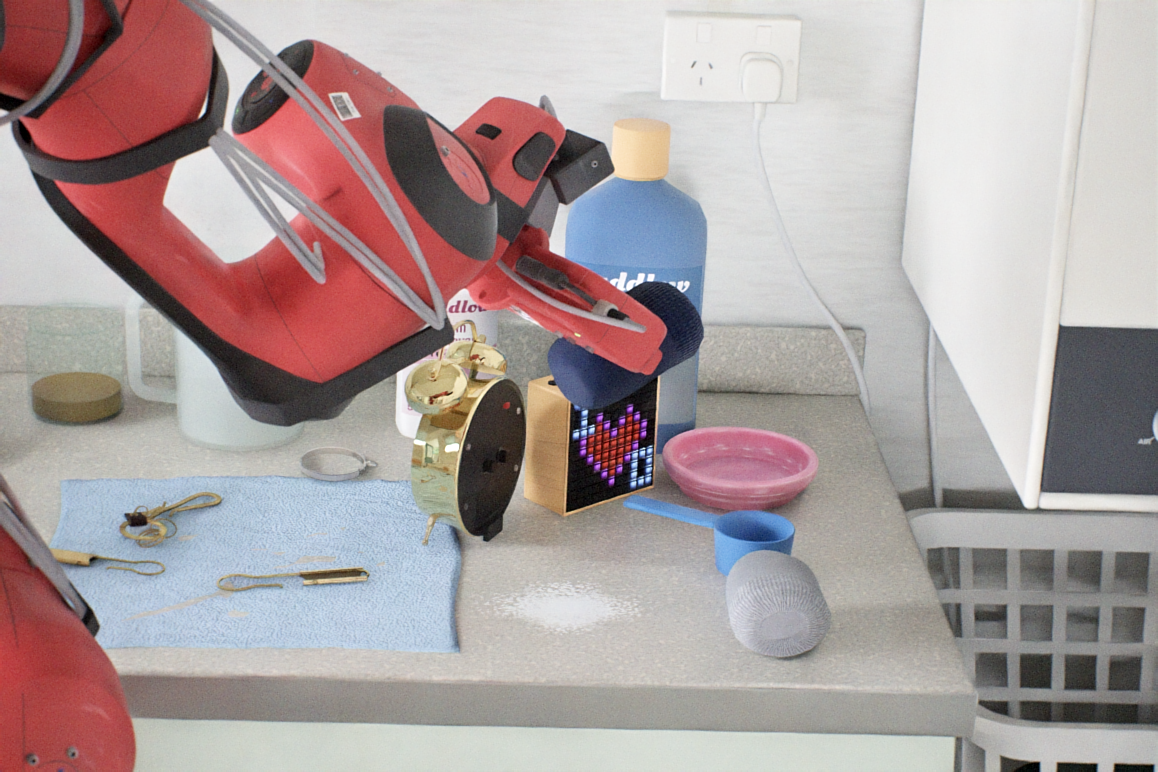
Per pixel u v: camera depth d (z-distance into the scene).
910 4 2.127
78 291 2.190
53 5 1.177
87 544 1.849
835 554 1.895
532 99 2.145
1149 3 1.564
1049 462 1.669
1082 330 1.638
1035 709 2.364
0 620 1.178
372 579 1.817
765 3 2.123
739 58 2.103
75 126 1.232
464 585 1.815
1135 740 1.846
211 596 1.780
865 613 1.799
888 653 1.740
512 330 2.187
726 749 1.719
